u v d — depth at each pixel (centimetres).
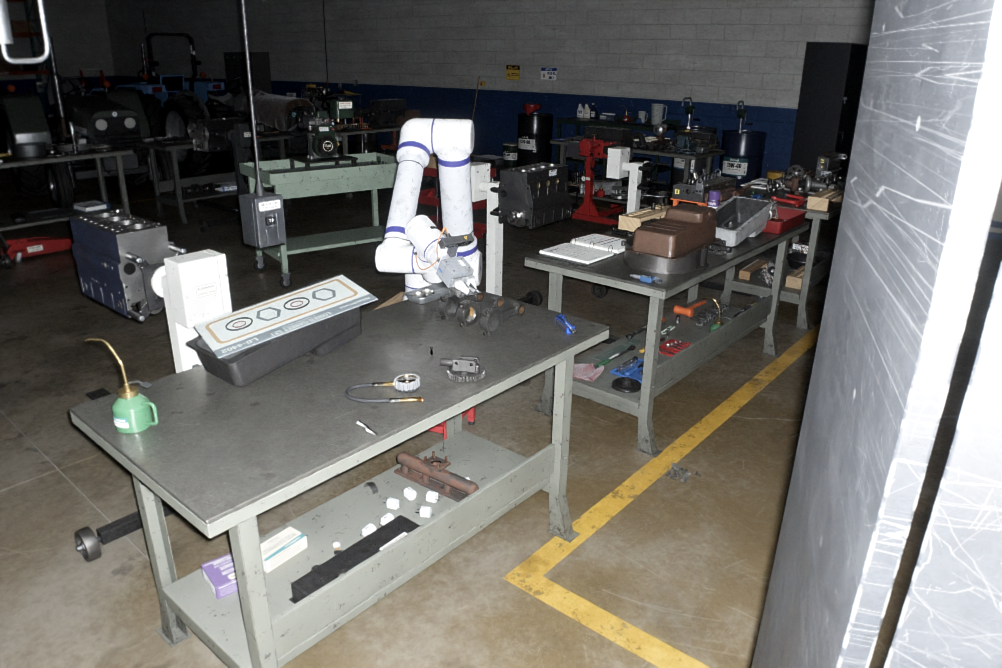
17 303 517.5
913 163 49.8
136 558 256.2
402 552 209.8
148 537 203.7
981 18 37.6
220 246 678.5
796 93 906.7
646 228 309.2
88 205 713.5
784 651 77.4
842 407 65.1
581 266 322.5
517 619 232.8
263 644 172.7
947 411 376.2
